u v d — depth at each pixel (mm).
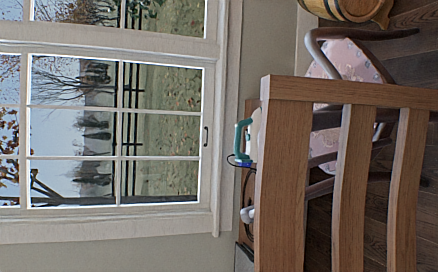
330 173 1099
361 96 484
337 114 697
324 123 670
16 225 1454
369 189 1485
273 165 476
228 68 1717
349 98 479
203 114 1773
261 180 474
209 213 1767
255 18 1760
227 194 1774
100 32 1509
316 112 672
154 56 1649
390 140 899
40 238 1491
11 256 1471
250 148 1508
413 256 538
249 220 889
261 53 1788
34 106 1515
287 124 473
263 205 479
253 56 1775
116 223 1598
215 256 1800
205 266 1786
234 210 1814
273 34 1802
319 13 1410
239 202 1820
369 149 508
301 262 498
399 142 526
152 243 1682
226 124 1739
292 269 492
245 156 1506
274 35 1804
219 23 1721
